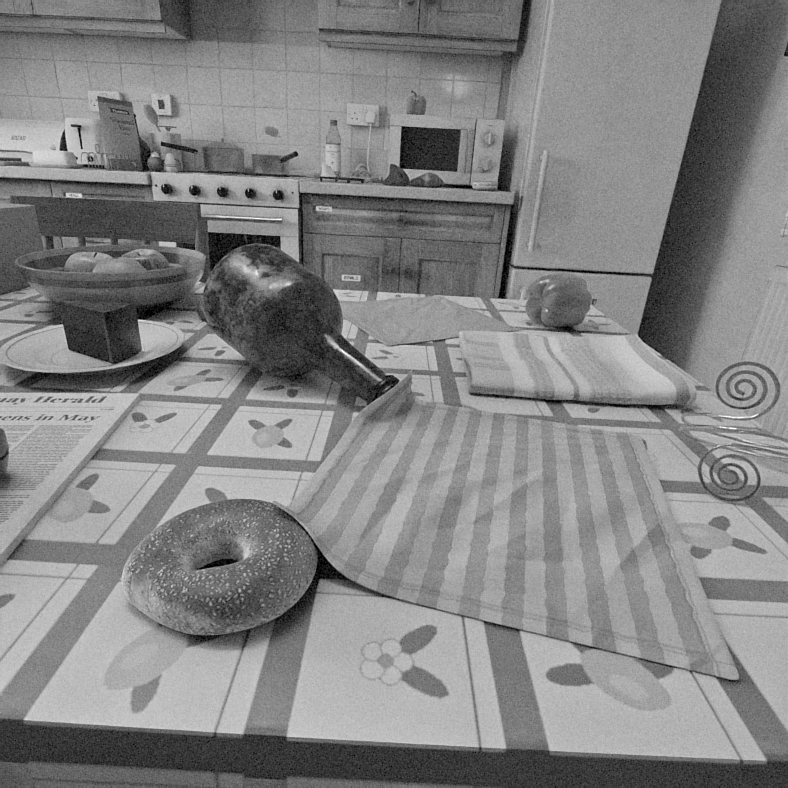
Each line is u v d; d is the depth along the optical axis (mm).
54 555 282
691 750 199
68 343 555
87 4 1901
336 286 2034
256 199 1882
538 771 209
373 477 366
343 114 2307
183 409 453
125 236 1032
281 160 1880
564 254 1933
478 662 232
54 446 373
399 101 2281
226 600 230
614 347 622
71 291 642
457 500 345
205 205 1889
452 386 540
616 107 1732
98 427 403
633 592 275
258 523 273
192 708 205
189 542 265
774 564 303
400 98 2276
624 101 1724
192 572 245
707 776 208
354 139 2348
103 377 509
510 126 2151
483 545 304
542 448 419
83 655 224
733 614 266
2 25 1952
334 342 476
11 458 355
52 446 373
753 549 315
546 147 1787
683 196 2321
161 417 437
